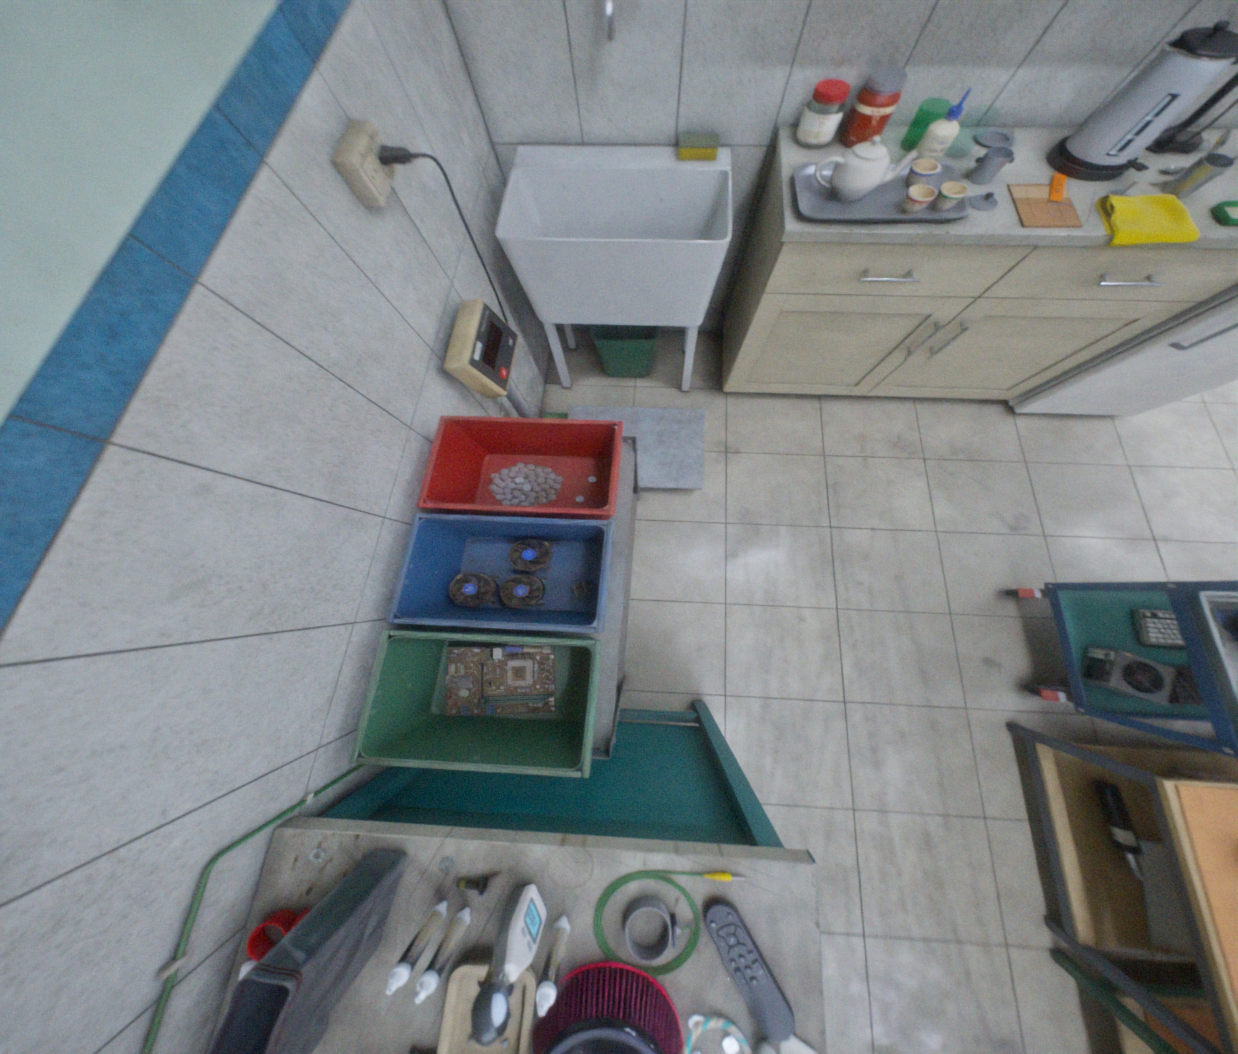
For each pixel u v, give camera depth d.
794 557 1.500
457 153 0.916
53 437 0.328
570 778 0.832
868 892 1.179
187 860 0.451
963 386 1.543
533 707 0.809
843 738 1.307
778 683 1.363
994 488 1.571
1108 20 0.809
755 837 0.607
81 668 0.354
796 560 1.496
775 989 0.481
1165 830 0.906
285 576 0.550
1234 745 0.869
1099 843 1.126
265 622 0.525
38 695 0.330
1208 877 0.847
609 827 0.669
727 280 1.530
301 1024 0.385
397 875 0.519
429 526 0.798
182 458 0.420
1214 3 0.780
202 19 0.411
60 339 0.329
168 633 0.418
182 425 0.418
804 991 0.490
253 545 0.502
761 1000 0.478
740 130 1.031
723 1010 0.486
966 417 1.674
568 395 1.746
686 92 0.957
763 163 1.108
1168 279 0.995
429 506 0.776
